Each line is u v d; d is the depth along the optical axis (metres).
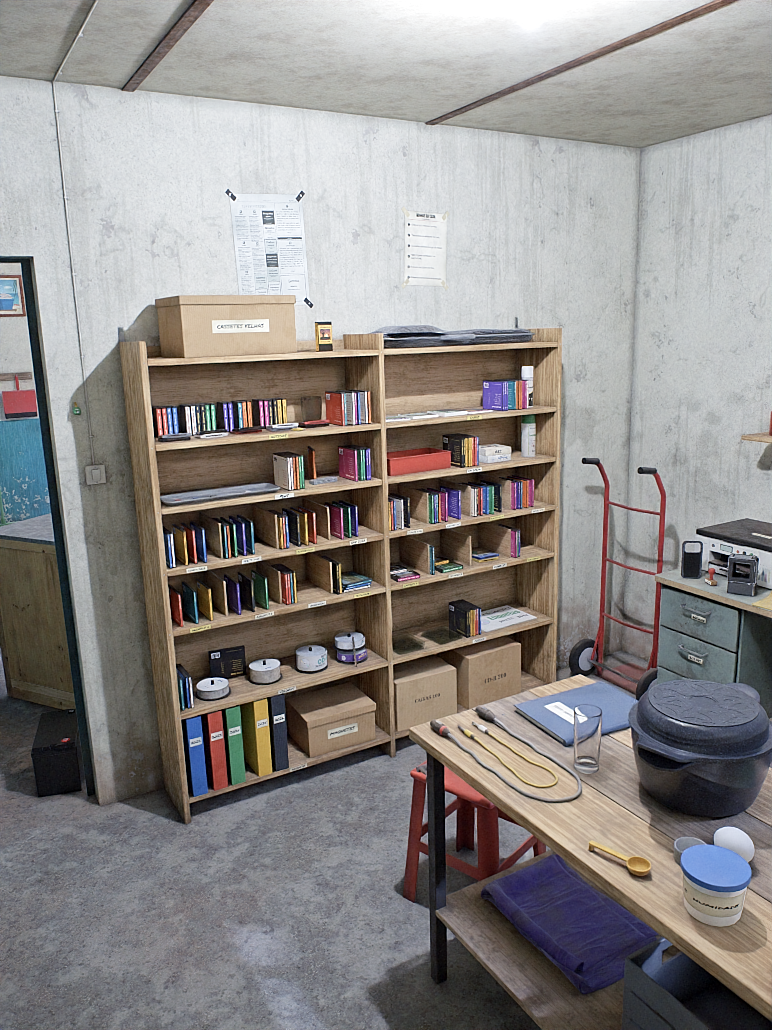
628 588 4.374
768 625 3.159
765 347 3.471
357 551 3.436
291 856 2.797
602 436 4.115
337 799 3.133
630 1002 1.702
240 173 2.965
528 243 3.669
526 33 2.317
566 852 1.597
